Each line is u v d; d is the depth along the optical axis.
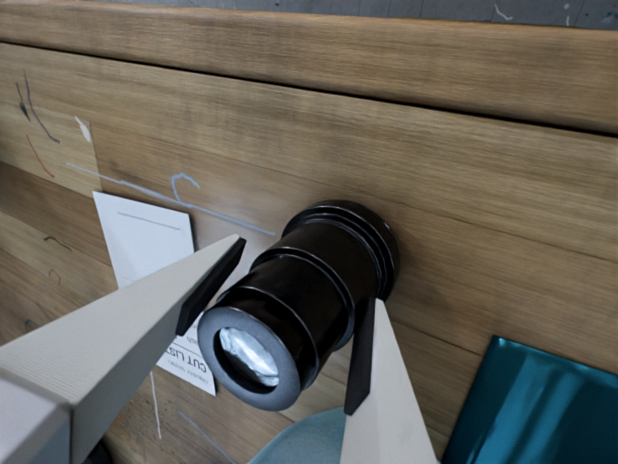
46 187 0.221
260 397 0.080
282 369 0.072
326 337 0.080
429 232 0.110
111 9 0.139
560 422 0.112
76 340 0.051
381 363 0.072
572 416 0.110
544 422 0.115
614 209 0.085
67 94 0.173
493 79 0.087
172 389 0.245
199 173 0.150
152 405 0.272
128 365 0.055
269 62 0.114
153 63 0.140
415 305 0.123
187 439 0.266
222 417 0.225
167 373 0.239
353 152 0.112
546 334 0.105
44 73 0.176
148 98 0.147
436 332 0.123
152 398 0.268
